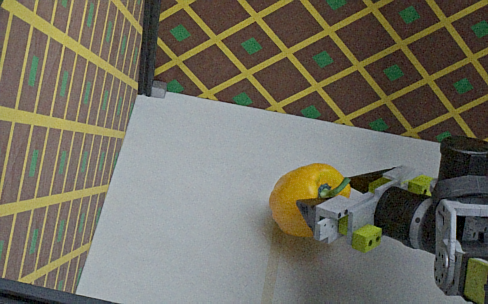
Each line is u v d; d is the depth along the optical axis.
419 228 1.145
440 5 1.347
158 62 1.541
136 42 1.445
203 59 1.515
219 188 1.433
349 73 1.460
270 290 1.307
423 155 1.475
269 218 1.394
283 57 1.474
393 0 1.363
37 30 0.819
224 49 1.493
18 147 0.829
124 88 1.407
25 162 0.866
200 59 1.517
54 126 0.962
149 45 1.505
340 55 1.445
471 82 1.410
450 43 1.380
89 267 1.336
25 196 0.891
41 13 0.822
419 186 1.212
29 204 0.914
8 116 0.776
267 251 1.353
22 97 0.811
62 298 0.444
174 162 1.468
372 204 1.185
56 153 0.997
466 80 1.411
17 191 0.855
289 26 1.437
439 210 1.083
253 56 1.487
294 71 1.484
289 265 1.336
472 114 1.445
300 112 1.529
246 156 1.476
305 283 1.314
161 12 1.482
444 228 1.061
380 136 1.504
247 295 1.302
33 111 0.860
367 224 1.187
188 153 1.480
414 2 1.355
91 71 1.112
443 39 1.379
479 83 1.407
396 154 1.477
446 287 1.040
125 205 1.411
